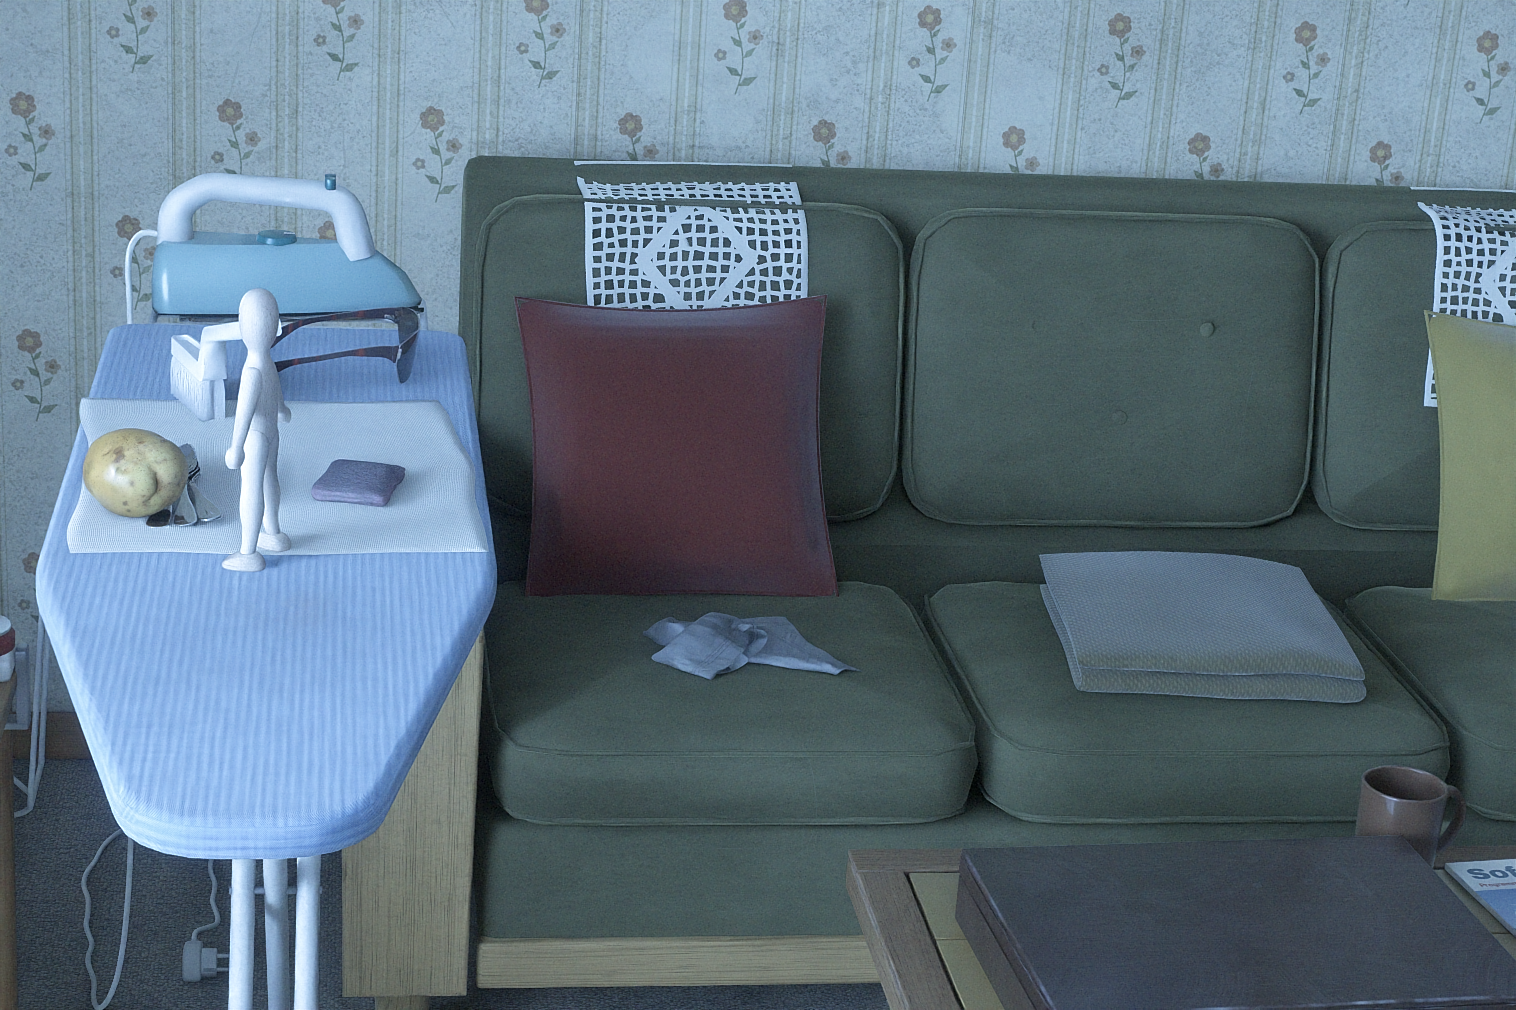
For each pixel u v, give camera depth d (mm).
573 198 3448
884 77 3623
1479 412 3515
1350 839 2435
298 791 1723
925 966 2306
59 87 3478
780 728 3013
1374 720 3134
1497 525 3485
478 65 3543
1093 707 3110
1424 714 3178
